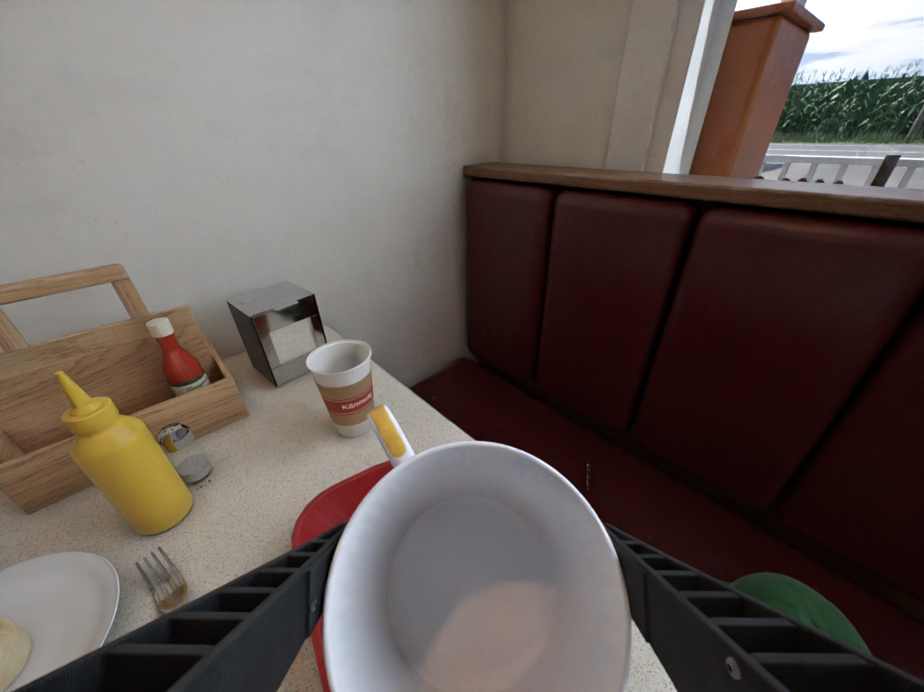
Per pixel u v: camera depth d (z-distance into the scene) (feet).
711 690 0.207
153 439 1.262
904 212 1.427
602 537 0.333
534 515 0.505
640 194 2.296
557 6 2.539
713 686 0.205
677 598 0.241
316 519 1.248
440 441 1.683
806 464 2.042
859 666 0.180
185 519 1.378
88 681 0.186
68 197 1.655
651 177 2.134
